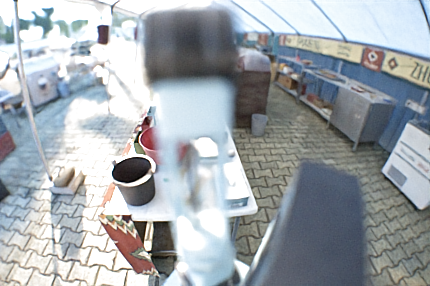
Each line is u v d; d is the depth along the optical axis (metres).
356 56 2.931
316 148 2.520
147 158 0.777
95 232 1.261
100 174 1.860
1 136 1.826
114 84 5.099
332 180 0.251
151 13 0.163
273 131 2.909
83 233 1.228
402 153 1.622
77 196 1.548
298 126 3.118
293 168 2.129
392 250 1.102
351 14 2.210
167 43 0.164
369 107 2.101
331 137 2.828
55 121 2.926
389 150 2.453
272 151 2.421
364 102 2.174
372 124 2.242
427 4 1.043
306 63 3.842
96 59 4.416
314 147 2.548
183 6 0.172
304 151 2.444
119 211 0.691
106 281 0.949
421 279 0.821
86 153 2.163
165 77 0.184
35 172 1.732
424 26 1.288
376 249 1.142
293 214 0.201
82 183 1.711
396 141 2.312
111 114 3.235
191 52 0.170
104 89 4.670
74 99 3.999
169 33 0.162
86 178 1.778
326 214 0.198
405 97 2.098
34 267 0.877
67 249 1.079
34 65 3.209
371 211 1.501
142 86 4.849
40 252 0.987
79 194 1.579
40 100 3.541
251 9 5.322
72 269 0.958
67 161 1.987
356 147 2.410
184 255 0.280
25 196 1.406
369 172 2.048
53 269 0.913
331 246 0.161
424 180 1.322
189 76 0.187
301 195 0.227
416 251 1.033
